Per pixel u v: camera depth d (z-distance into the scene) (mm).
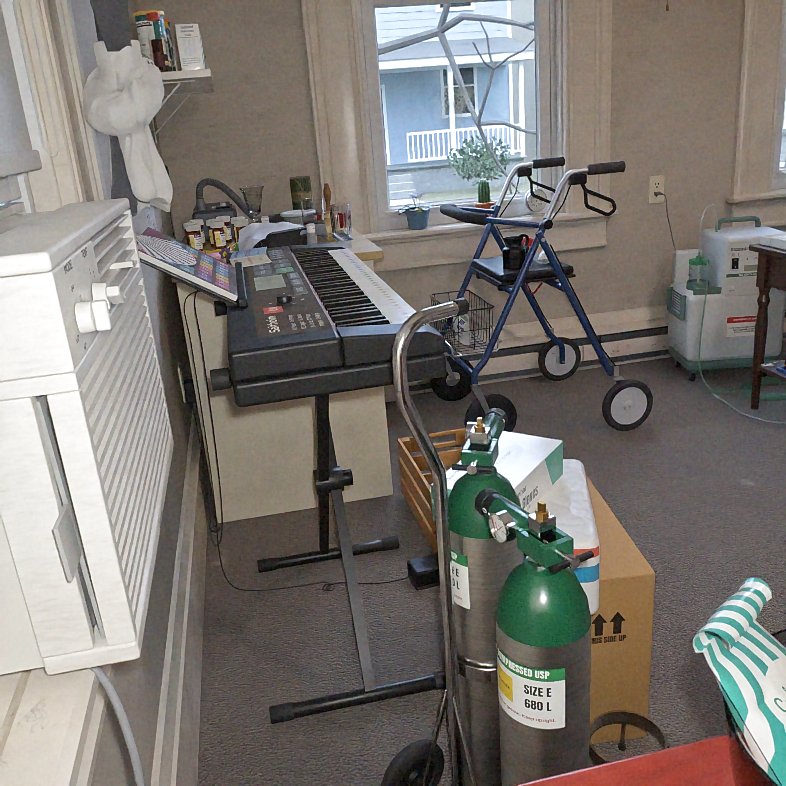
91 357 605
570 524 1179
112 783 880
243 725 1507
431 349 1110
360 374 1100
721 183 3238
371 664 1541
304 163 2875
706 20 3006
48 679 634
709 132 3155
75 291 581
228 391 2177
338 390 1102
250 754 1435
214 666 1682
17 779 535
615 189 3152
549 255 2467
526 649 860
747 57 3057
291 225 2234
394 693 1530
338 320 1220
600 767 519
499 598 896
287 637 1759
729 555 1927
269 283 1493
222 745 1461
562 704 877
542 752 902
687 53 3033
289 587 1946
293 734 1474
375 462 2340
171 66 2126
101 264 756
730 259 2894
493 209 2916
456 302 947
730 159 3212
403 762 1239
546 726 887
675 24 2987
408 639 1718
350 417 2277
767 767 456
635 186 3165
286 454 2273
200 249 2425
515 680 885
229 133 2789
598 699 1361
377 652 1684
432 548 2029
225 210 2544
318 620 1810
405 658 1658
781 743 453
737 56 3077
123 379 740
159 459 903
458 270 3127
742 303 2950
